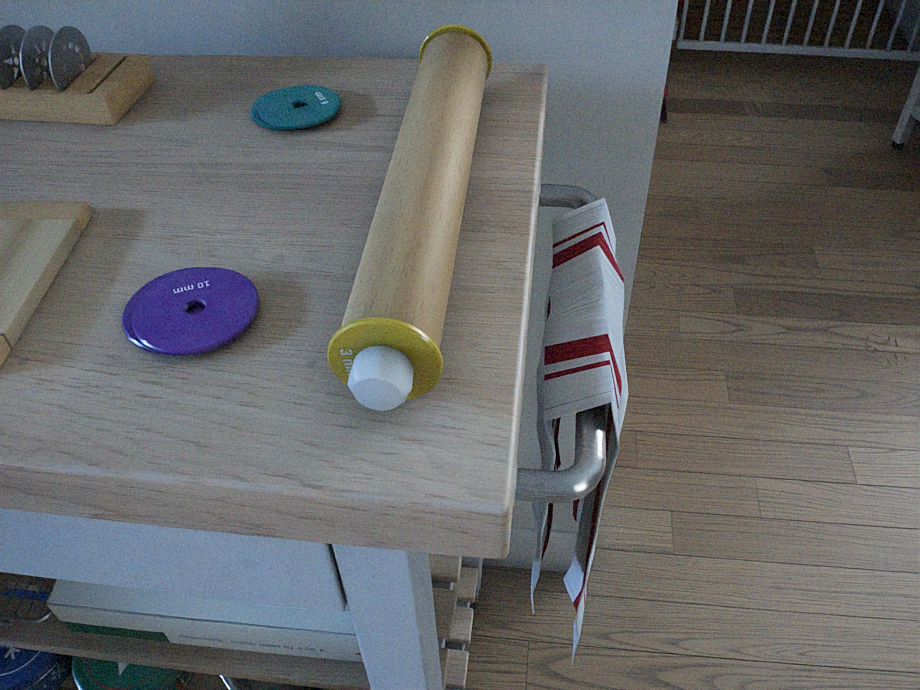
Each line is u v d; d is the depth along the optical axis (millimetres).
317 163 542
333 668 711
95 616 698
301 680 705
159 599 696
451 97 503
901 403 1488
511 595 1239
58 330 433
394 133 567
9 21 709
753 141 2141
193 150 559
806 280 1740
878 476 1375
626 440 1446
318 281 456
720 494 1359
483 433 377
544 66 635
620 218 787
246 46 703
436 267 397
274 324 432
